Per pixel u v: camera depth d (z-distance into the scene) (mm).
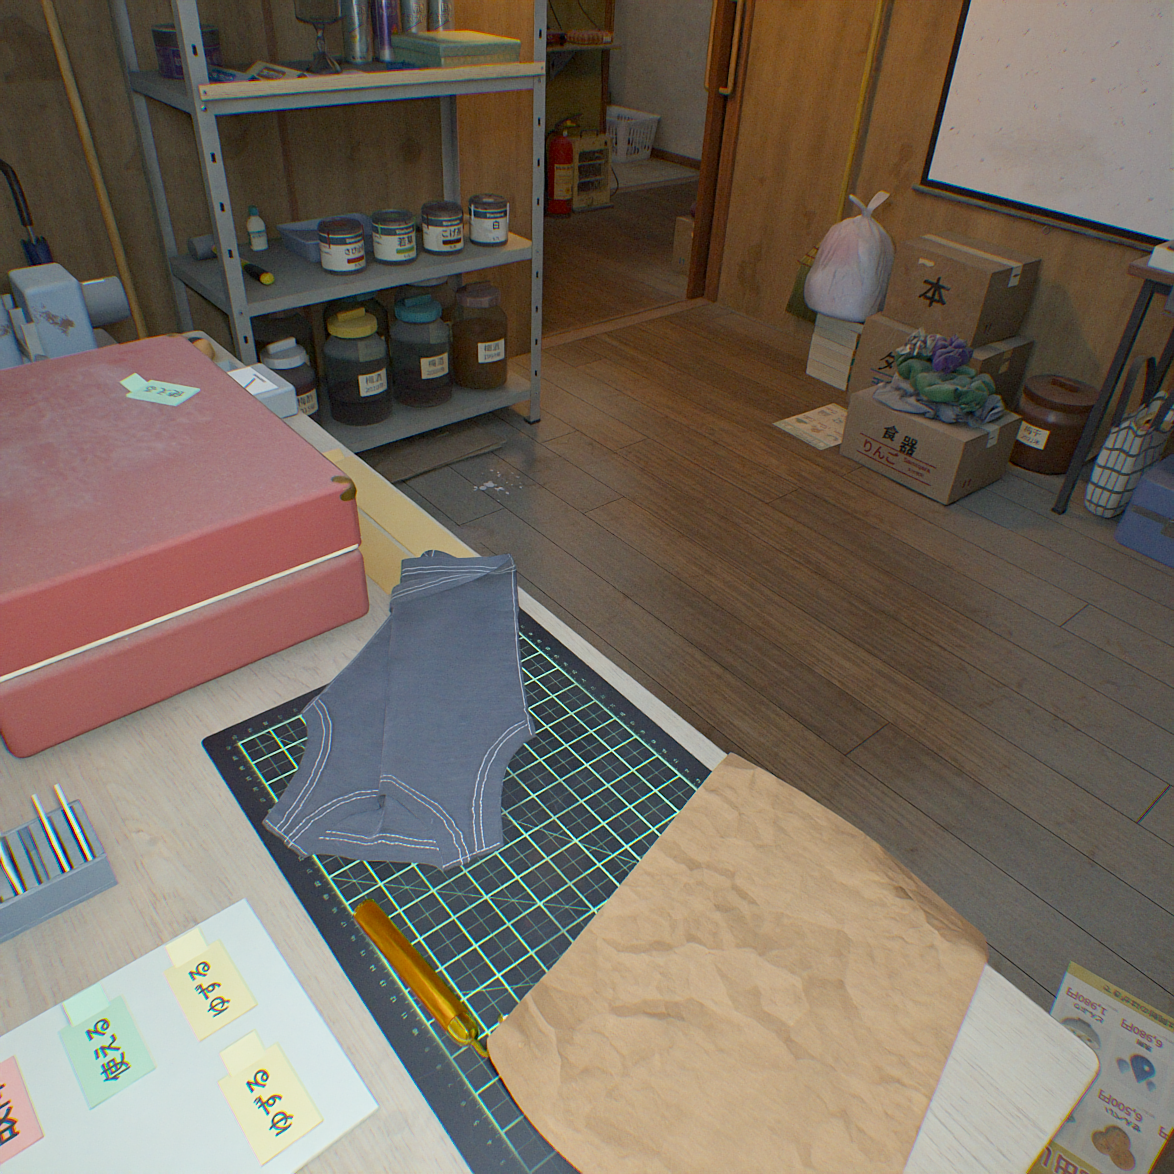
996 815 1678
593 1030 532
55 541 655
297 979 550
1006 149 2720
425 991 532
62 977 547
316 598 772
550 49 4244
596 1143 481
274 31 2264
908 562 2335
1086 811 1693
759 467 2705
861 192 3151
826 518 2490
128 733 709
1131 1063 1310
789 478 2659
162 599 678
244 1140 476
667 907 601
